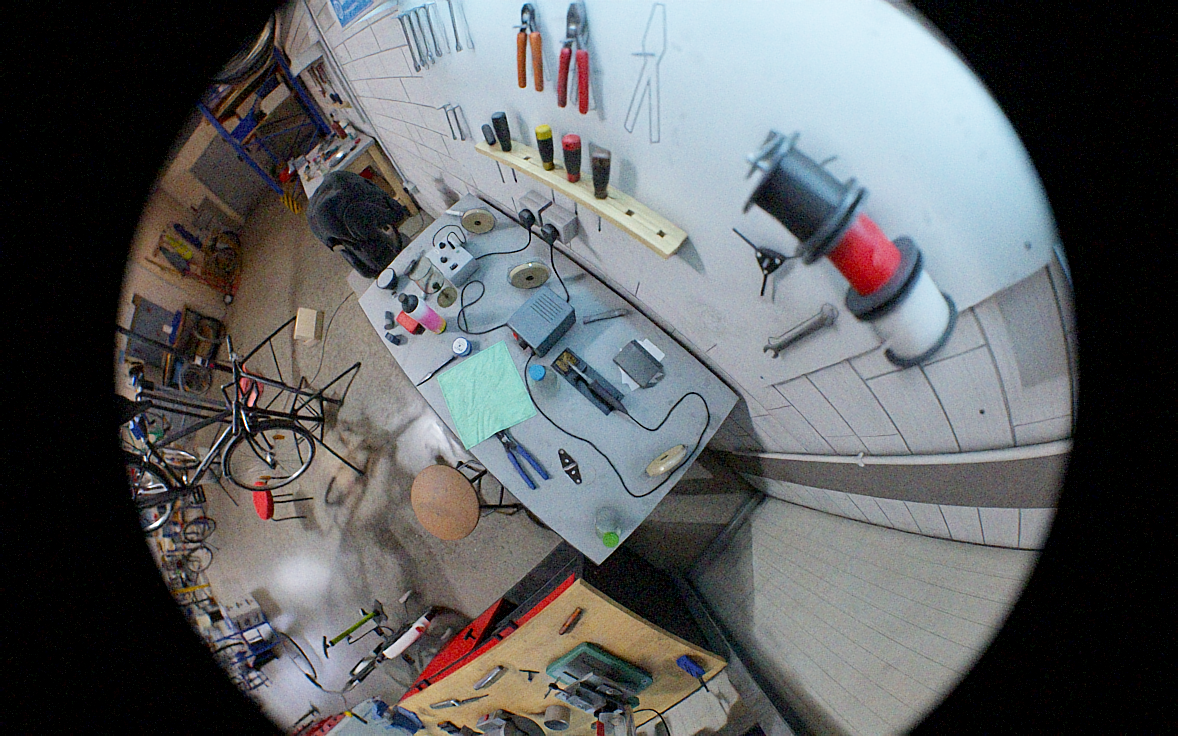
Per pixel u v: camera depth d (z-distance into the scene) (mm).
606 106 293
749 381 680
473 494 982
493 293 807
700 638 695
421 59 300
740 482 1492
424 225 1898
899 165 110
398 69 409
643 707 488
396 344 758
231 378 1555
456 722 416
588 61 222
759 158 175
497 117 379
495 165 624
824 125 142
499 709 464
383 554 1324
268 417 905
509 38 229
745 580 991
